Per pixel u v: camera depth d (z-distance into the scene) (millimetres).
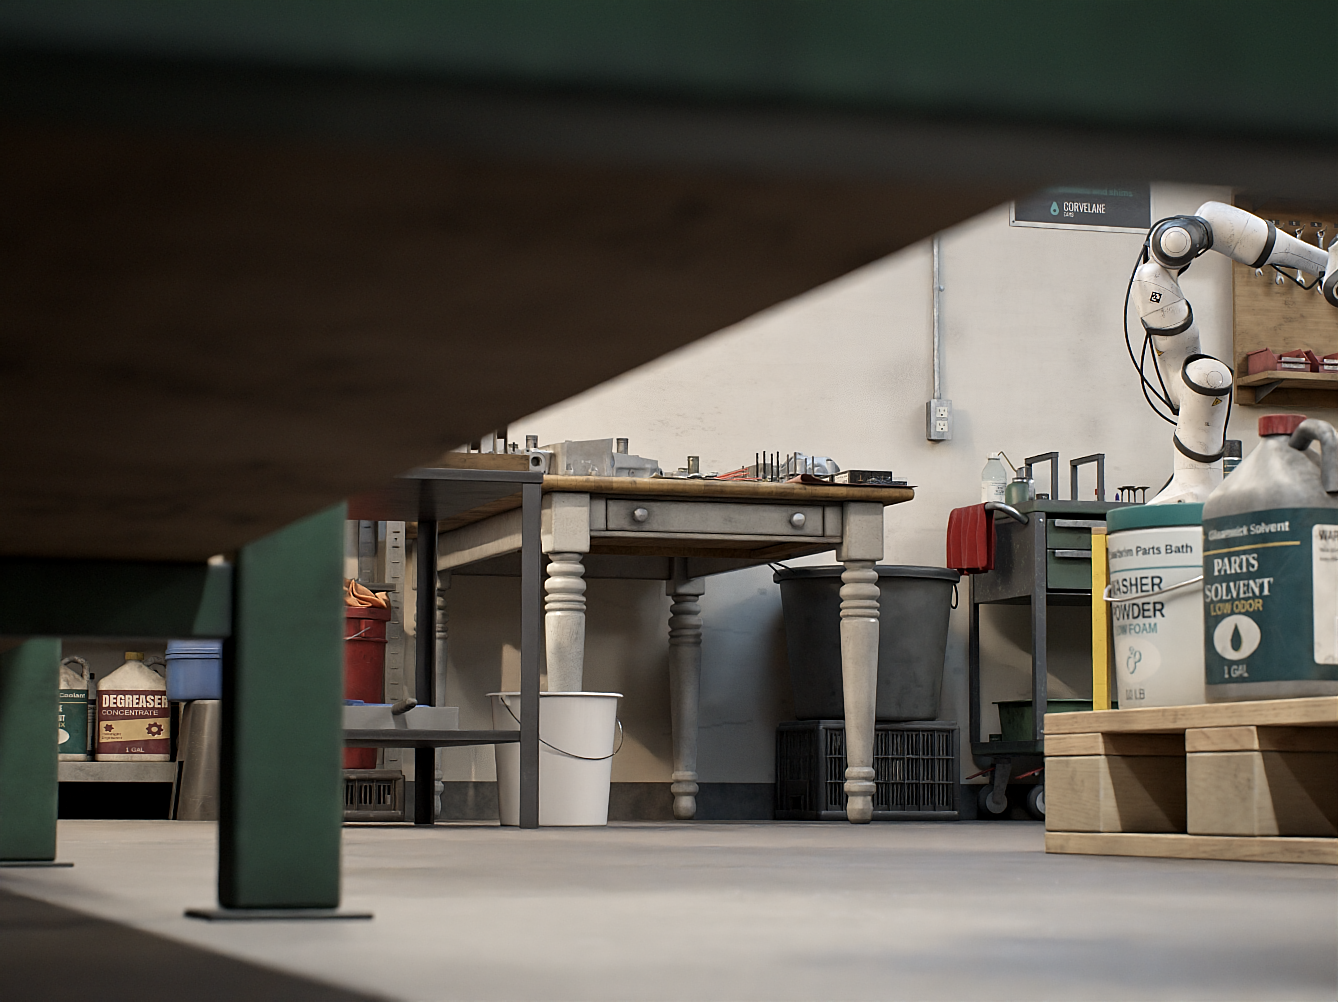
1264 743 2910
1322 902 1749
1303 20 352
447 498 6310
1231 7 349
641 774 8607
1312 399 9246
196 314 709
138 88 323
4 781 2520
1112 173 365
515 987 935
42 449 985
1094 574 7180
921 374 8948
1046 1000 883
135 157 535
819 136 345
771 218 589
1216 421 7274
